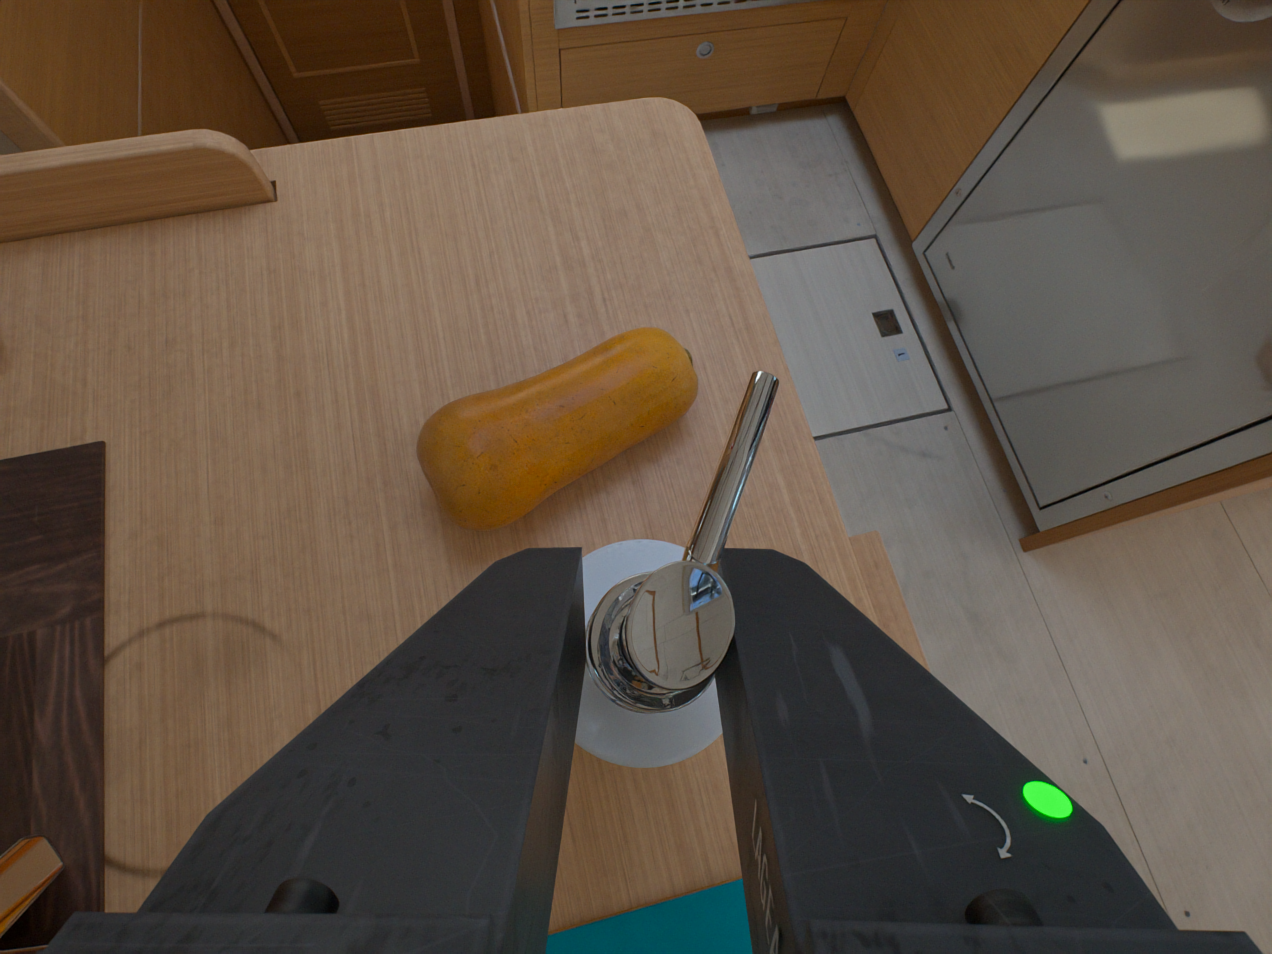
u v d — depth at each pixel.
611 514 0.311
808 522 0.317
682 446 0.325
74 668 0.269
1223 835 0.993
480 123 0.384
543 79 1.148
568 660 0.100
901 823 0.066
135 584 0.285
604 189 0.375
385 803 0.069
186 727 0.268
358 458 0.311
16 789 0.253
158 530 0.293
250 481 0.304
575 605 0.110
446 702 0.083
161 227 0.346
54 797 0.253
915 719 0.080
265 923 0.051
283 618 0.285
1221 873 0.974
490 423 0.262
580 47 1.108
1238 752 1.036
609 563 0.157
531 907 0.069
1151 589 1.117
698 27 1.126
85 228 0.342
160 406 0.313
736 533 0.313
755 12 1.125
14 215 0.324
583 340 0.341
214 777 0.263
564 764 0.096
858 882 0.060
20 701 0.263
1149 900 0.059
